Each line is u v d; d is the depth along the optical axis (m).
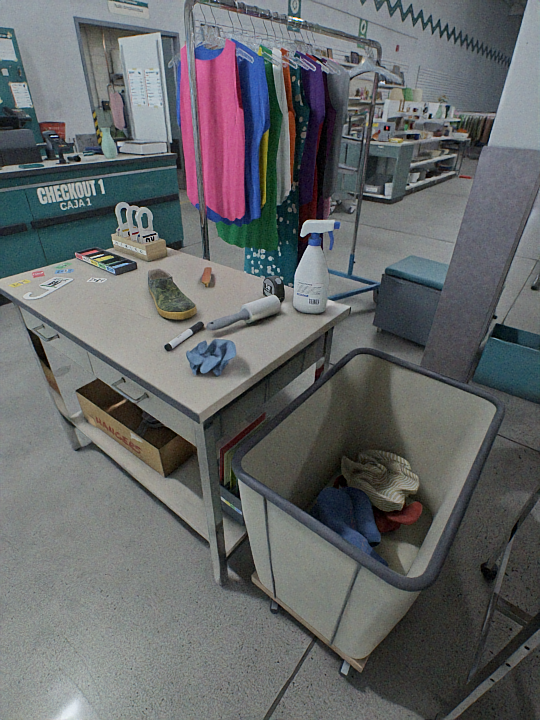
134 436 1.350
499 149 0.896
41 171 2.680
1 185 2.542
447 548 0.651
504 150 0.890
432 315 2.244
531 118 0.838
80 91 4.730
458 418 1.088
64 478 1.549
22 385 2.050
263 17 1.488
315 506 1.095
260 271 2.208
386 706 0.967
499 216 0.956
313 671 1.029
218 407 0.762
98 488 1.513
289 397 2.004
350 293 2.744
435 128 7.738
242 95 1.402
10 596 1.170
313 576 0.802
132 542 1.329
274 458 0.968
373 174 6.337
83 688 0.986
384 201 6.001
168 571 1.248
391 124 5.768
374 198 6.079
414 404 1.161
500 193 0.933
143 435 1.521
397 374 1.159
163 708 0.957
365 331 2.598
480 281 1.052
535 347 2.329
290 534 0.771
